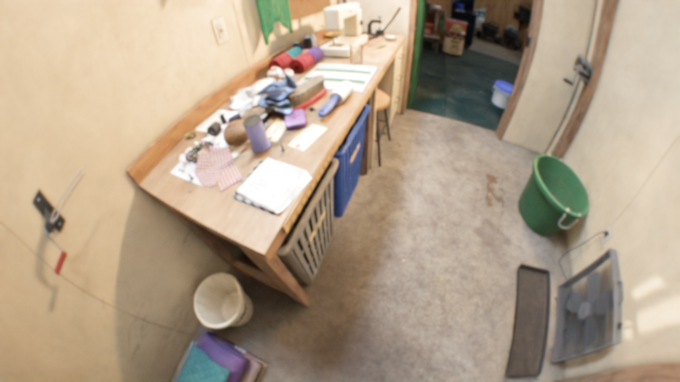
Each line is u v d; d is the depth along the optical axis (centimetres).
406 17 138.0
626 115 42.7
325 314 103.8
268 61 102.4
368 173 162.5
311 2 113.4
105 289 46.6
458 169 159.7
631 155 42.5
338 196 120.0
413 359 85.5
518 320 86.2
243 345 93.6
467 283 106.0
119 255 53.7
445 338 89.6
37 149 17.5
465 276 108.7
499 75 296.1
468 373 75.6
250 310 101.8
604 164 72.9
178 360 82.3
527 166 157.5
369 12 145.2
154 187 56.3
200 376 63.1
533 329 80.0
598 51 51.7
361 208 143.6
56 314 20.7
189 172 58.5
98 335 38.4
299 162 57.0
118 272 53.1
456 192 145.9
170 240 77.1
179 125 68.3
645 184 29.9
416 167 163.5
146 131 57.2
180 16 50.6
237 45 81.8
